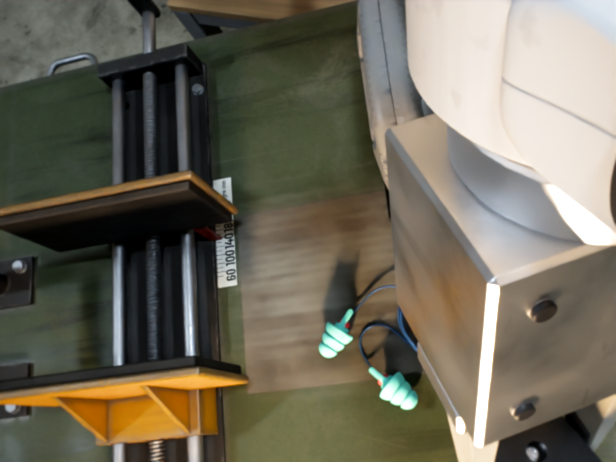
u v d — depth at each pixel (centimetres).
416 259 18.5
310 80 79.1
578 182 10.6
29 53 165.7
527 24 9.7
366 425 66.3
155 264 73.4
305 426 67.8
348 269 71.2
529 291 14.1
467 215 14.9
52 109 88.0
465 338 16.5
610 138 9.6
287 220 74.7
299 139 77.2
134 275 77.2
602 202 10.4
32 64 164.5
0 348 79.7
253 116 79.7
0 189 86.4
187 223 69.5
